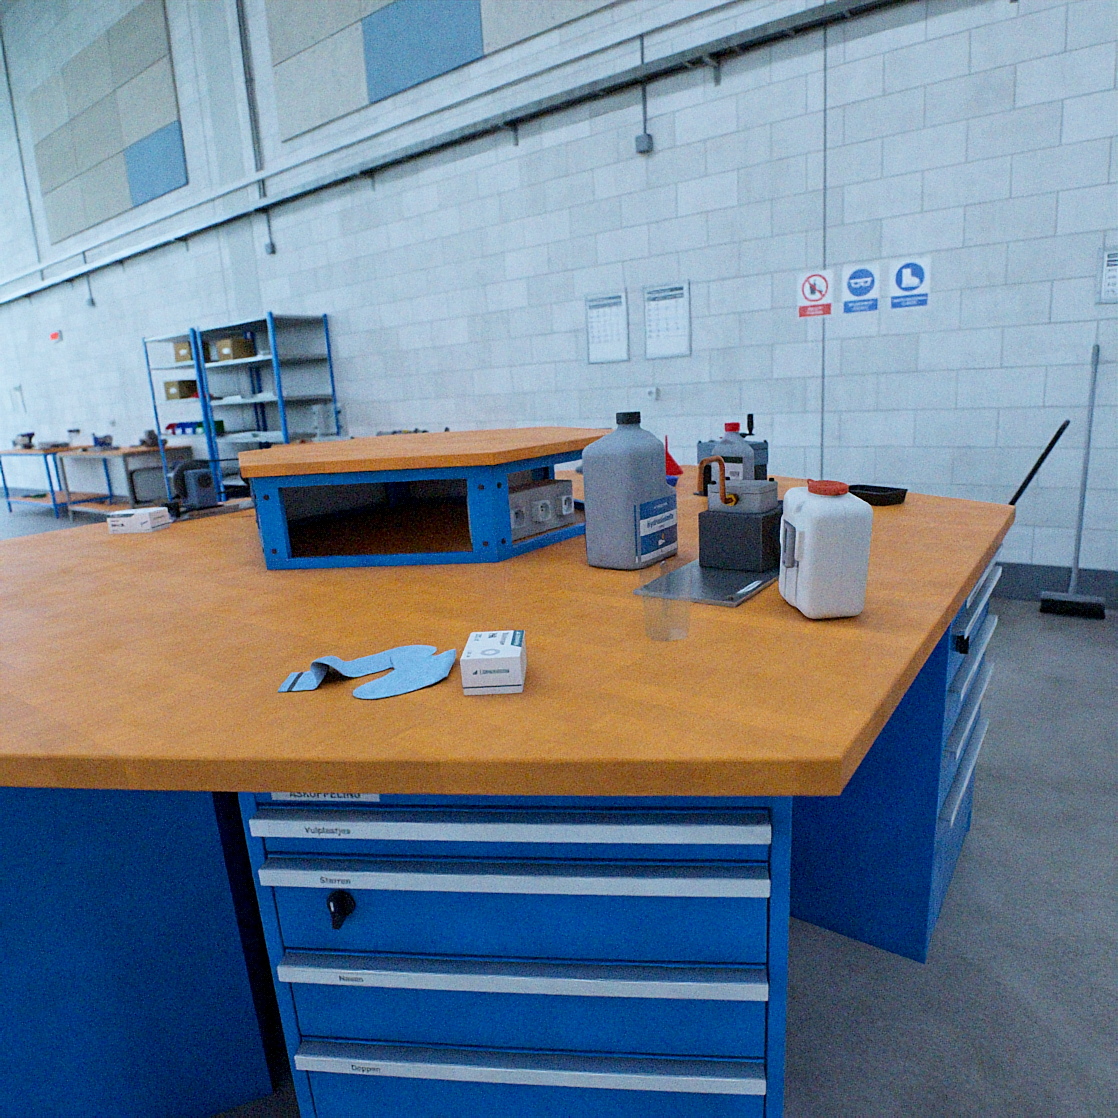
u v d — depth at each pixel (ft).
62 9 27.097
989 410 12.403
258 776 2.431
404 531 6.362
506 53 16.353
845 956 5.184
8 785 2.559
